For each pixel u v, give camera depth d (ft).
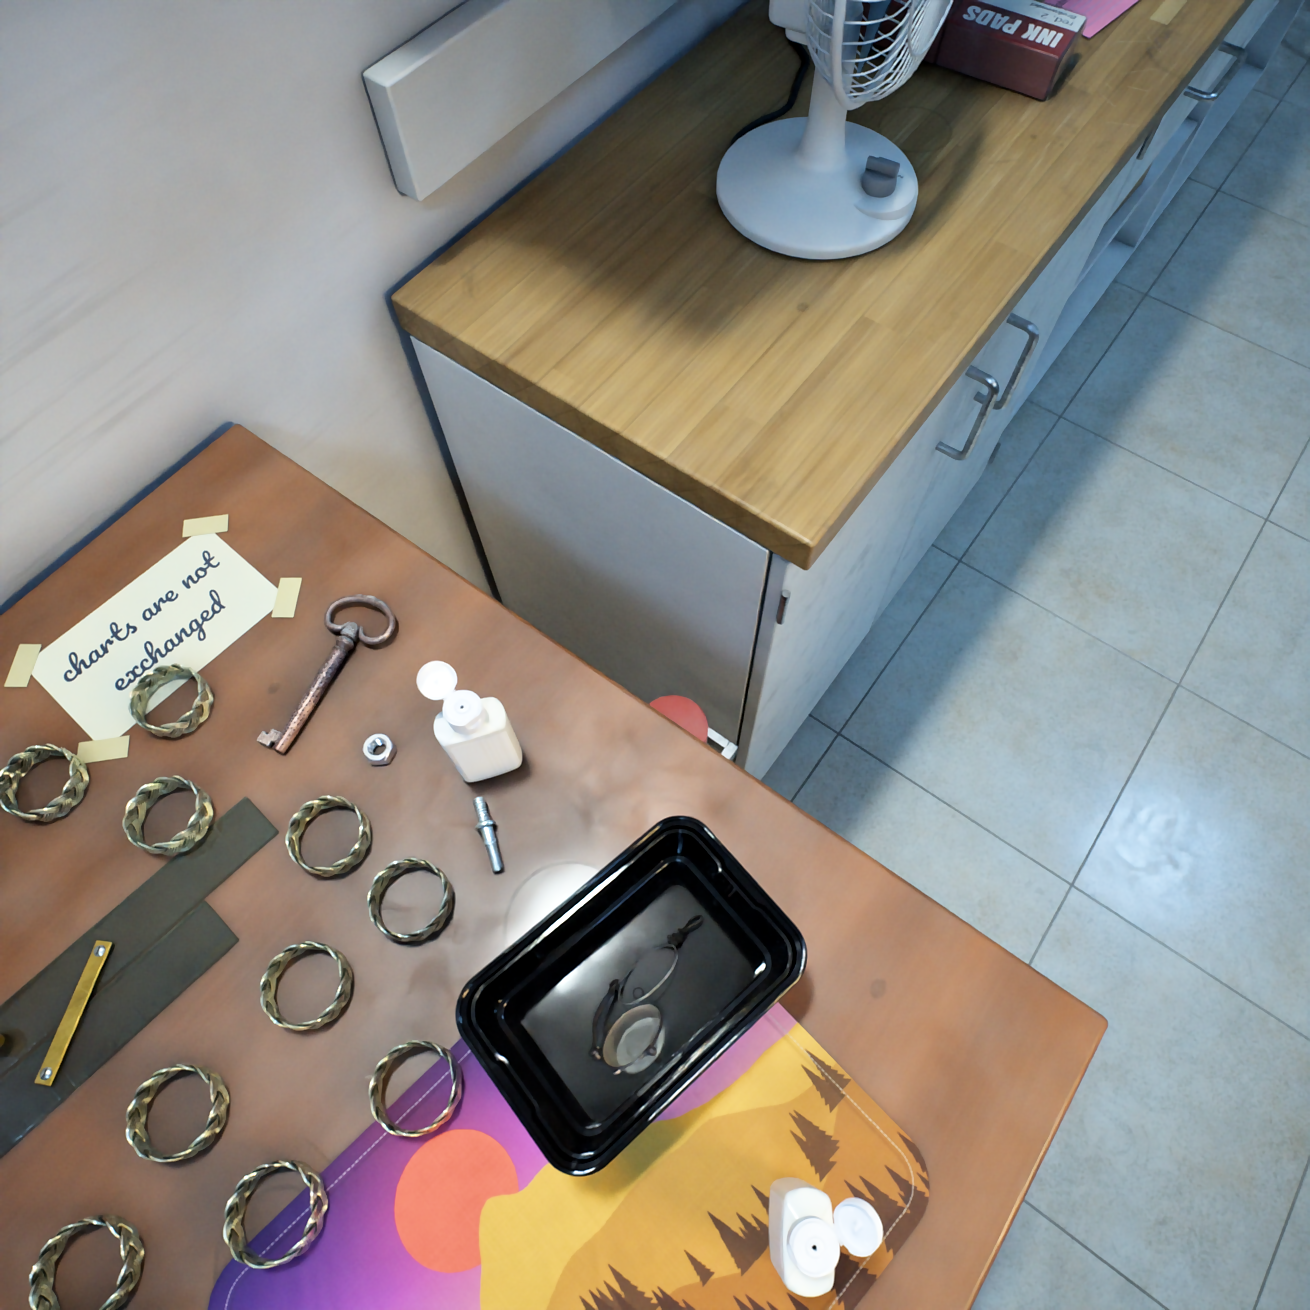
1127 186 3.883
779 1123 1.686
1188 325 6.633
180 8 1.841
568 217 2.824
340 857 1.922
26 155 1.758
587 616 3.683
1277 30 7.137
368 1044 1.757
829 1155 1.662
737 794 1.981
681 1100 1.704
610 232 2.792
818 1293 1.368
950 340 2.584
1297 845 4.896
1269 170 7.410
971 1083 1.721
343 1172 1.654
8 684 2.105
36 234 1.848
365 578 2.234
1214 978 4.594
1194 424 6.215
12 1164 1.668
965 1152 1.669
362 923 1.860
